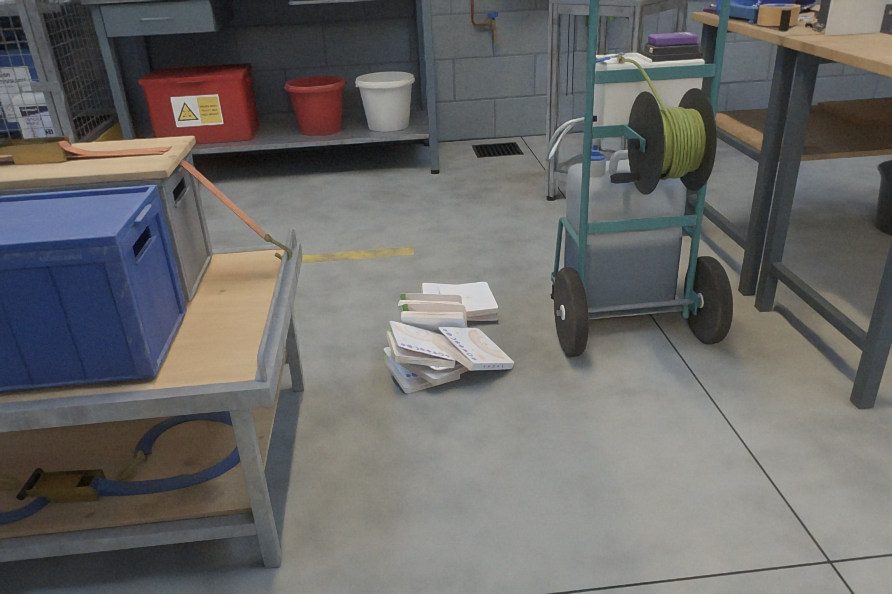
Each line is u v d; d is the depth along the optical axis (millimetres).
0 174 1367
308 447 1718
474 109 3996
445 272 2547
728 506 1492
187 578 1384
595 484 1566
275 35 3714
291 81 3534
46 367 1211
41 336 1184
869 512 1461
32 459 1515
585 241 1938
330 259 2687
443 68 3877
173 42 3679
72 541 1320
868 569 1336
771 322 2147
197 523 1347
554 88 2912
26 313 1162
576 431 1730
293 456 1691
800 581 1319
